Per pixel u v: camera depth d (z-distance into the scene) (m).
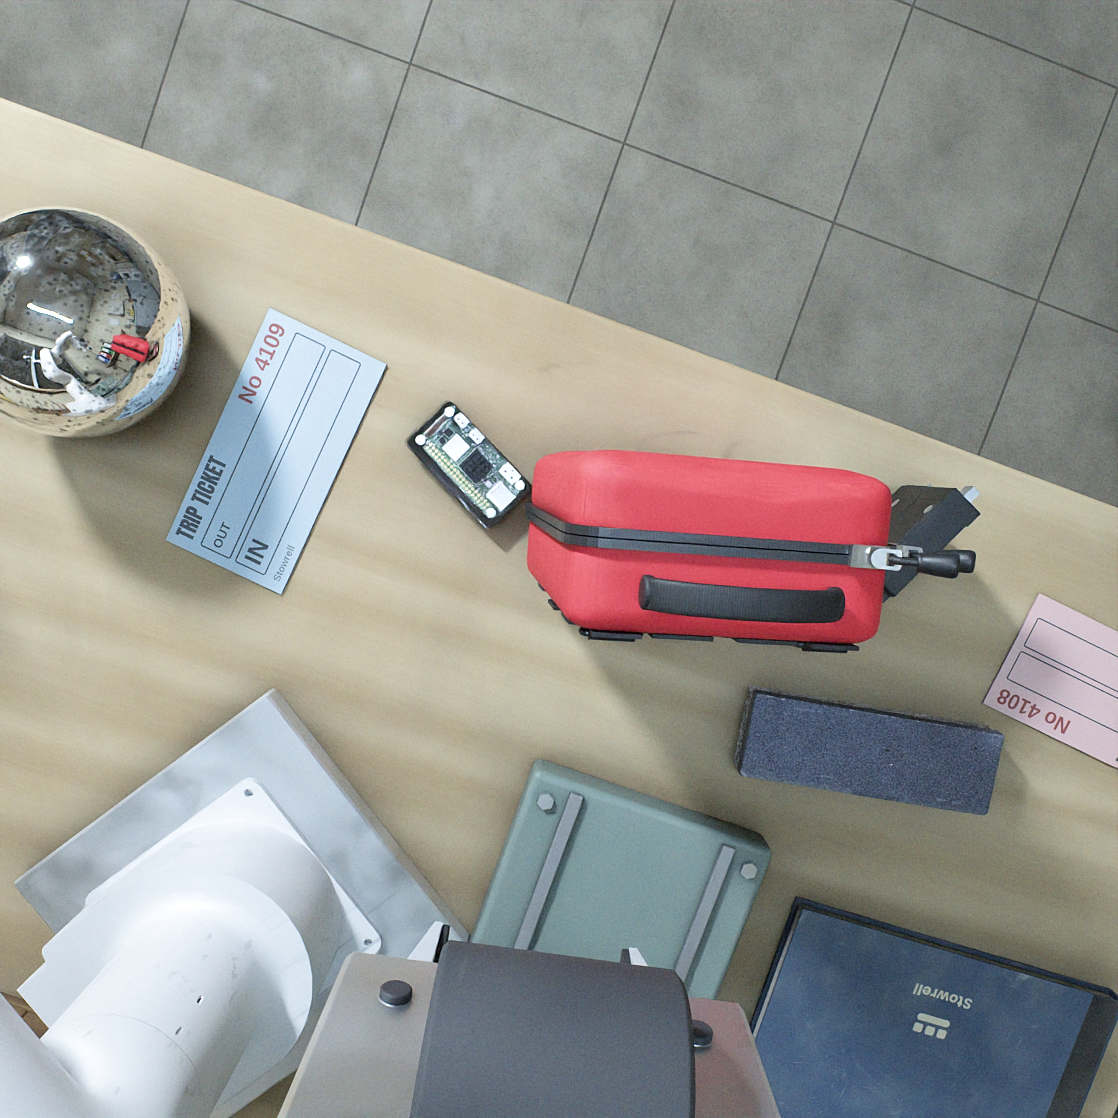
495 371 0.573
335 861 0.579
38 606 0.581
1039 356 1.328
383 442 0.576
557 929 0.573
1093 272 1.319
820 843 0.602
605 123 1.292
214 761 0.572
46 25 1.269
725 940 0.575
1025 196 1.309
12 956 0.600
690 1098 0.140
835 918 0.587
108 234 0.485
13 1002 0.596
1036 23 1.289
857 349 1.323
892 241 1.311
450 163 1.293
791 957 0.589
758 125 1.295
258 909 0.503
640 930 0.573
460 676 0.589
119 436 0.573
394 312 0.569
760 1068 0.175
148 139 1.284
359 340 0.570
